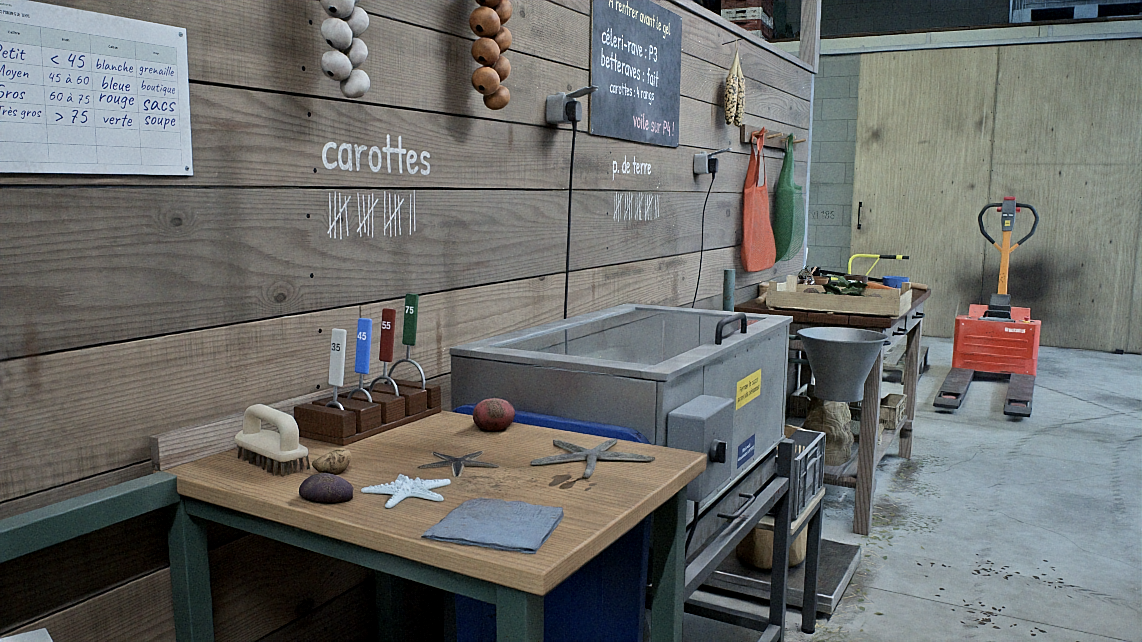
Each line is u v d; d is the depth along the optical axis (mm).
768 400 2009
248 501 1129
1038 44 7104
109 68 1125
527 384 1570
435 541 987
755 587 2730
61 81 1071
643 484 1188
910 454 4249
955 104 7482
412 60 1663
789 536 2179
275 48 1371
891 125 7766
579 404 1521
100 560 1179
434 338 1796
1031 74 7160
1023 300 7421
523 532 998
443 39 1739
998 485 3864
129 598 1222
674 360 1544
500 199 1968
